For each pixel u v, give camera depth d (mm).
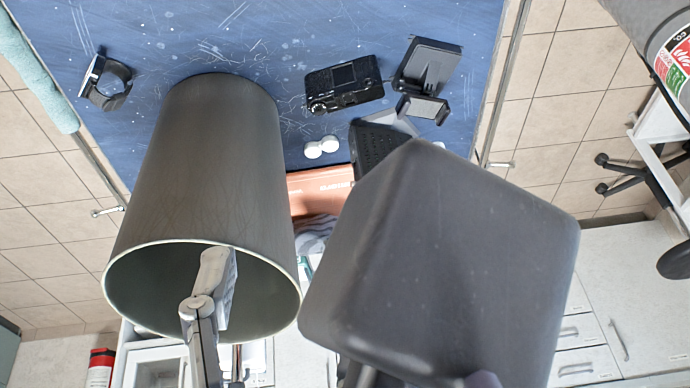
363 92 627
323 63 663
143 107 686
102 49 605
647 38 1263
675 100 1771
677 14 1193
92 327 2900
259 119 623
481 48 674
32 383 2714
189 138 542
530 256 50
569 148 2120
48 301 2657
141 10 570
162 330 589
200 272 185
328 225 843
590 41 1658
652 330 2162
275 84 682
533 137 2031
